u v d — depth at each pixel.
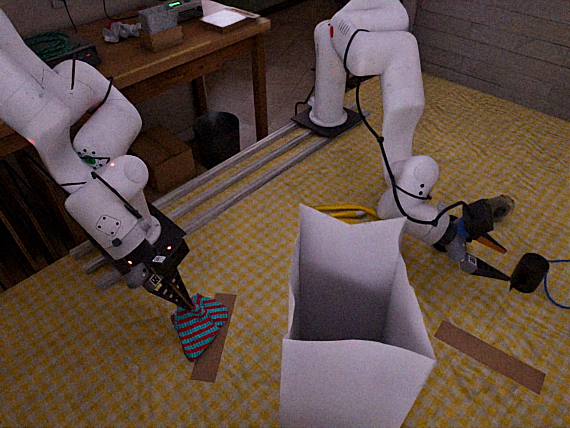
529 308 0.891
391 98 0.853
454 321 0.873
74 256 1.013
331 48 1.201
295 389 0.521
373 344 0.438
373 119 1.446
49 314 0.908
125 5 2.099
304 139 1.359
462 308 0.895
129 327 0.881
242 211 1.128
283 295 0.930
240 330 0.870
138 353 0.838
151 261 0.709
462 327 0.863
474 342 0.837
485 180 1.199
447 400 0.757
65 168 0.768
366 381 0.486
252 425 0.734
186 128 2.766
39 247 1.766
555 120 1.418
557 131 1.370
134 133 0.893
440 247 0.998
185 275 0.977
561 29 1.292
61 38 1.676
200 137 2.351
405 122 0.895
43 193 1.855
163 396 0.774
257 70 2.116
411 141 0.943
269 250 1.026
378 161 1.274
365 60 0.832
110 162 0.750
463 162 1.261
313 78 3.435
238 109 3.104
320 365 0.472
